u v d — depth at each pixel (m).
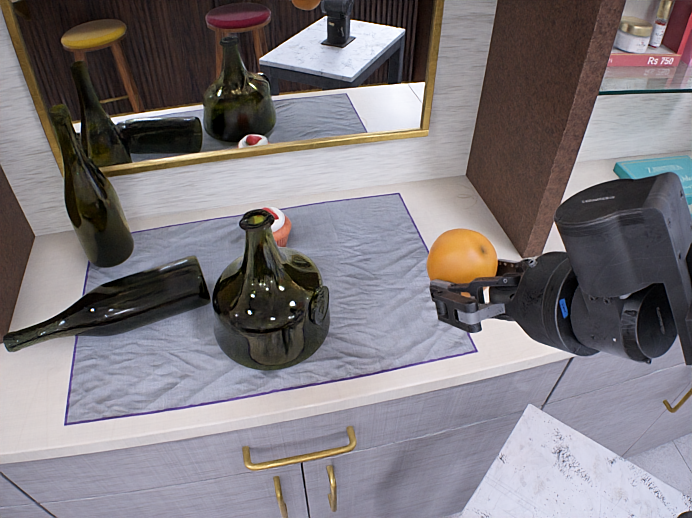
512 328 0.755
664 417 1.182
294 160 0.923
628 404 1.022
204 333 0.743
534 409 0.657
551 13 0.656
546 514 0.554
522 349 0.727
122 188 0.876
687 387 1.069
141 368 0.697
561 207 0.311
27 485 0.690
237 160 0.895
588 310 0.319
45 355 0.707
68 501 0.752
